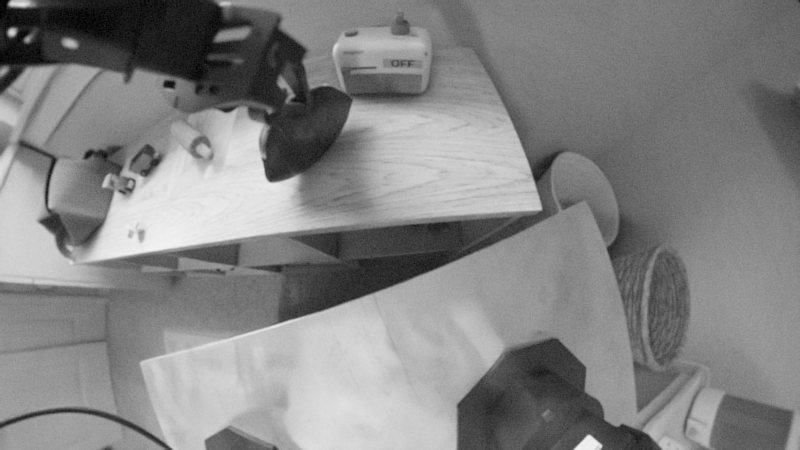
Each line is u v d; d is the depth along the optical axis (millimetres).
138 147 258
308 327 216
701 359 224
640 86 291
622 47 213
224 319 747
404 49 186
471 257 238
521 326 220
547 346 205
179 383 179
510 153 243
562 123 529
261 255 493
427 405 198
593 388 195
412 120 250
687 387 185
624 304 367
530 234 245
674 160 340
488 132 250
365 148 239
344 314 221
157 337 682
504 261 237
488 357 212
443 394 202
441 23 264
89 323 491
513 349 213
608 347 209
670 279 363
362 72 217
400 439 186
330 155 236
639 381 447
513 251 240
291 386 198
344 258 497
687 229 326
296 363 205
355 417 192
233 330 739
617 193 633
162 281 619
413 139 243
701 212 271
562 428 119
